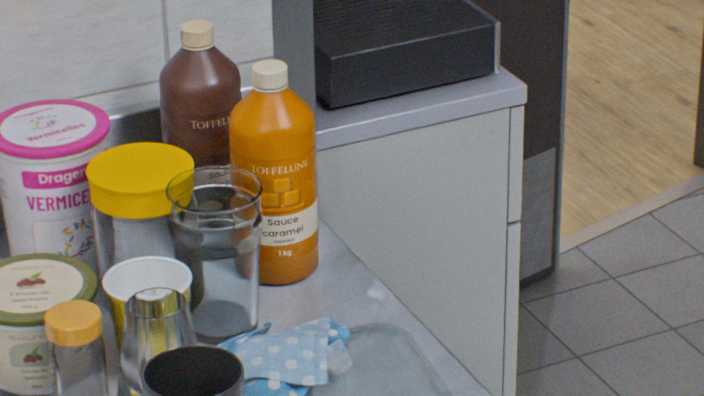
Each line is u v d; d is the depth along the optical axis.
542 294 3.492
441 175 2.244
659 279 3.531
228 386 1.532
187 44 1.812
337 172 2.176
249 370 1.620
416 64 2.193
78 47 1.884
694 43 4.486
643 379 3.239
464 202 2.277
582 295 3.486
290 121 1.726
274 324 1.741
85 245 1.794
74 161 1.743
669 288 3.502
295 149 1.735
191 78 1.809
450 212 2.274
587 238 3.667
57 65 1.882
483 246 2.320
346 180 2.186
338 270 1.825
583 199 3.812
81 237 1.787
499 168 2.278
